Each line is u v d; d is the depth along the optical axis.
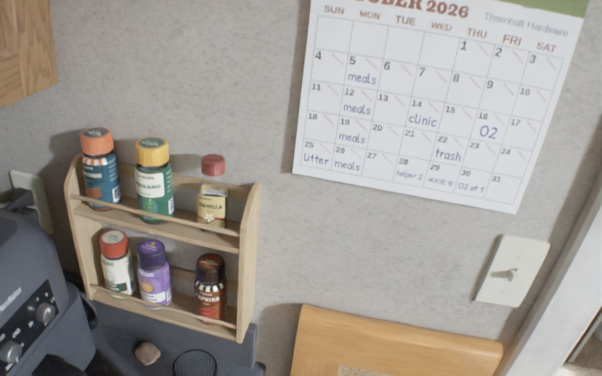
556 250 0.494
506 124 0.432
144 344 0.699
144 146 0.504
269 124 0.503
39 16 0.454
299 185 0.532
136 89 0.520
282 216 0.559
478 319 0.569
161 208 0.538
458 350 0.562
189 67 0.491
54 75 0.529
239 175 0.545
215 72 0.487
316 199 0.536
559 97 0.413
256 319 0.662
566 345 0.543
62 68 0.530
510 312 0.552
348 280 0.585
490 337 0.580
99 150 0.521
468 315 0.570
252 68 0.476
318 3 0.421
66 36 0.507
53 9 0.493
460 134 0.449
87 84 0.532
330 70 0.450
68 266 0.713
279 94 0.483
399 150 0.473
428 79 0.431
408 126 0.458
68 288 0.592
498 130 0.437
